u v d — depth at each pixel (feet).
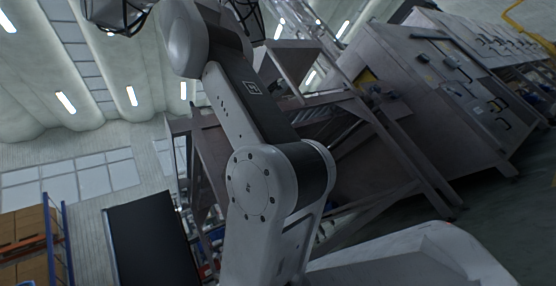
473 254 1.090
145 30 21.208
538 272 2.130
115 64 21.508
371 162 7.397
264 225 1.091
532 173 4.546
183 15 1.515
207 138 3.295
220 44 1.639
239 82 1.439
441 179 4.650
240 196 1.224
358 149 7.721
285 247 1.334
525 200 3.611
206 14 1.920
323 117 5.024
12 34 15.891
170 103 30.977
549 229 2.642
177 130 3.126
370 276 1.383
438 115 5.356
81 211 22.900
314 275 1.730
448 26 9.647
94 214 23.138
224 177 5.340
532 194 3.686
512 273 2.280
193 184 5.135
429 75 5.734
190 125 3.248
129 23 1.636
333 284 1.600
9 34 15.814
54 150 25.016
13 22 15.344
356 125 7.067
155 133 30.546
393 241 1.469
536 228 2.782
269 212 1.051
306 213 1.543
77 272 20.331
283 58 5.580
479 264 1.051
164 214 5.064
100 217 15.358
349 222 9.521
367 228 7.005
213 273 6.825
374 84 5.664
